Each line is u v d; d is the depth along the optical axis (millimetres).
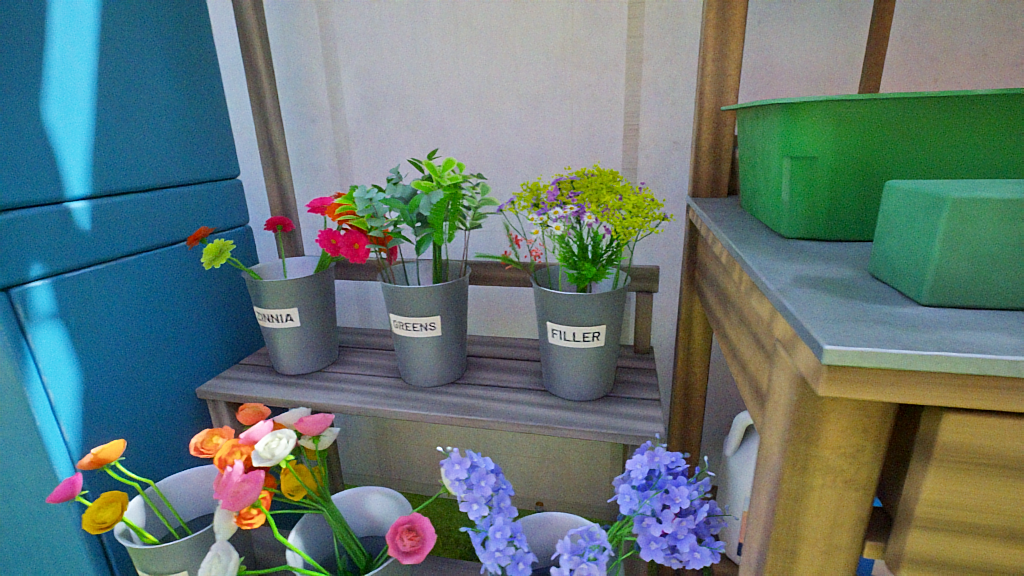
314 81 1037
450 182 787
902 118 432
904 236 337
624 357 915
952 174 442
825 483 325
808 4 804
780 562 352
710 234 624
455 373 843
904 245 336
